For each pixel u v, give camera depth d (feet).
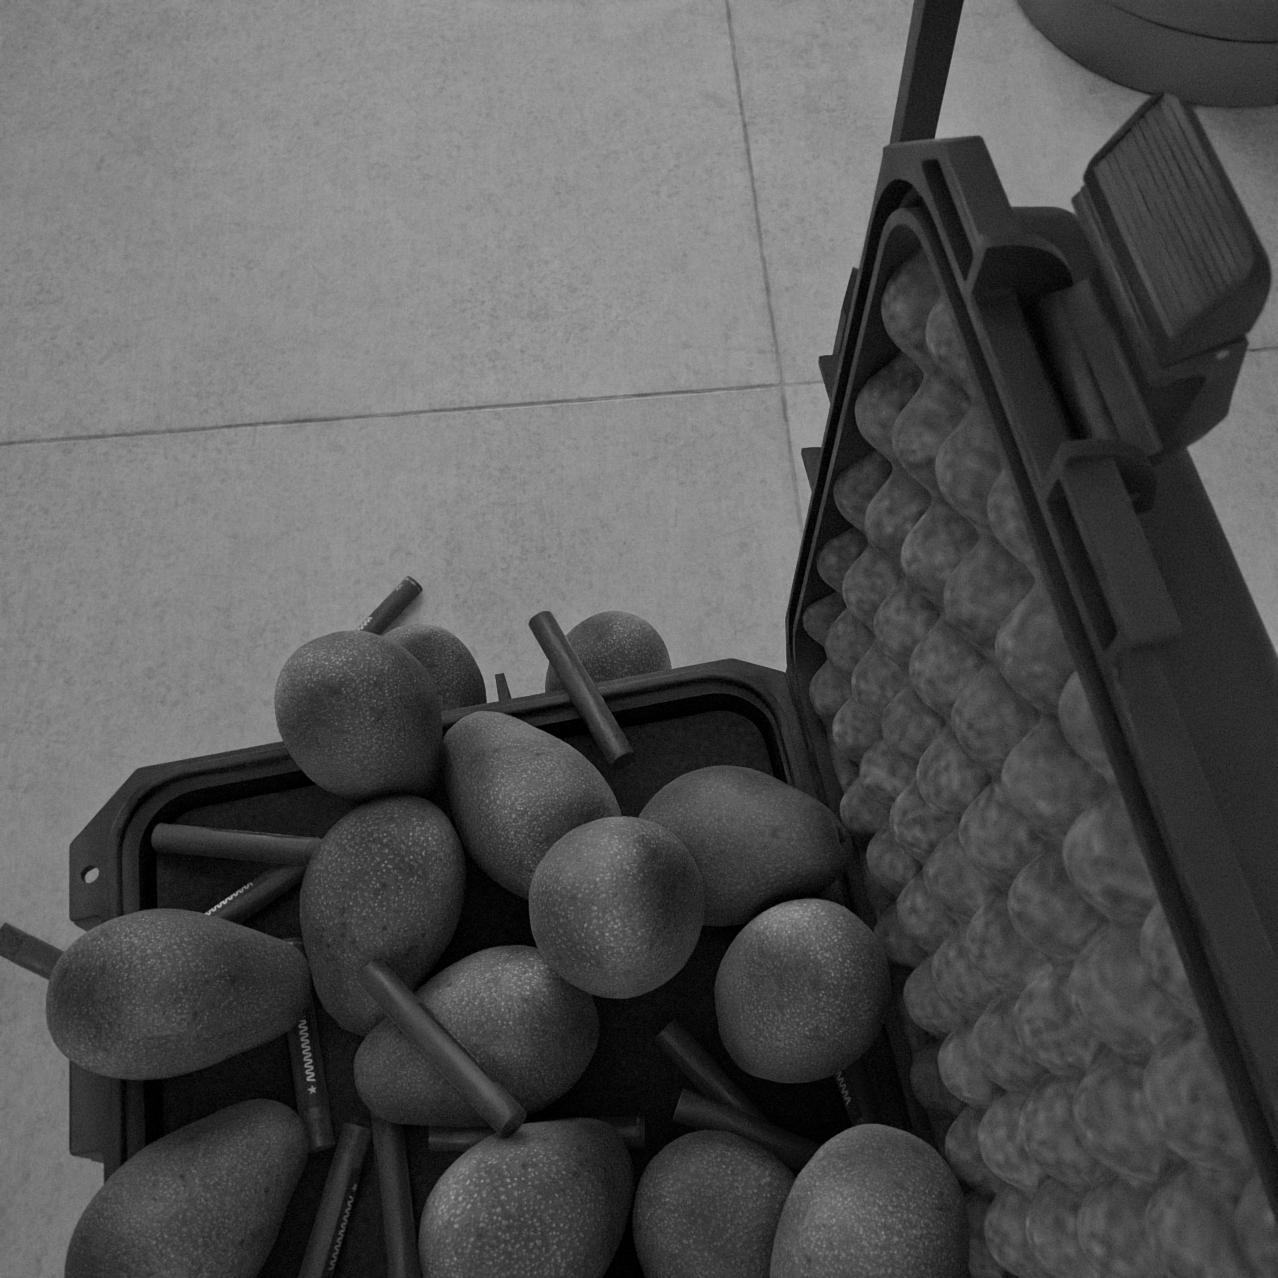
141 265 2.969
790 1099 1.800
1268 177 3.007
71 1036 1.608
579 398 2.787
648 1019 1.850
